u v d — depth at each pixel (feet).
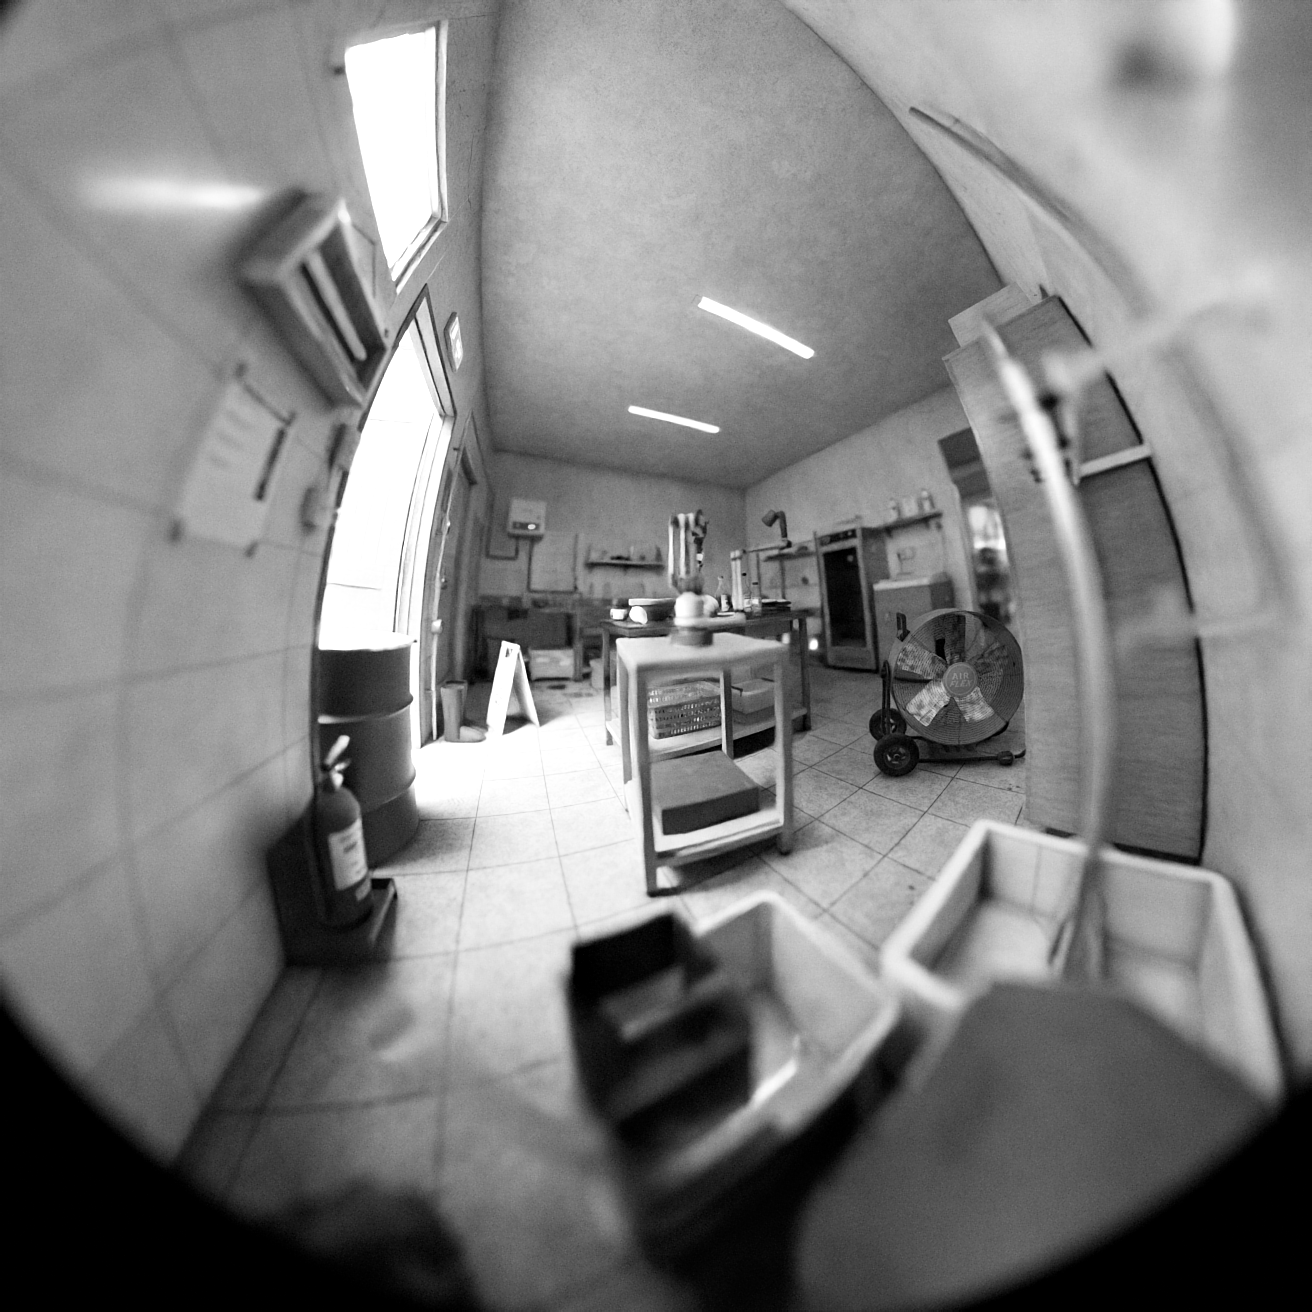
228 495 0.975
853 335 7.320
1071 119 0.300
